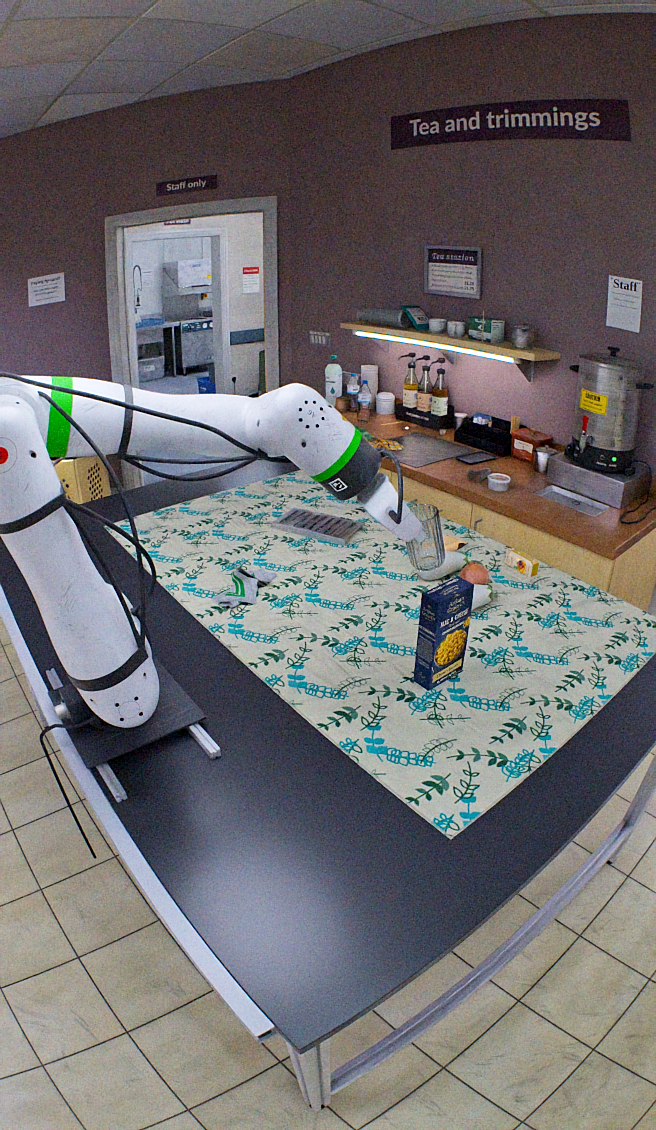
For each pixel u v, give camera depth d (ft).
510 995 4.193
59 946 4.522
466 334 8.504
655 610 7.386
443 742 3.492
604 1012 3.808
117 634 2.597
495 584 5.141
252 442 3.090
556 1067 3.374
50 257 11.245
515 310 7.715
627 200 5.713
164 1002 4.149
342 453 2.925
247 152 9.939
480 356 8.481
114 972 4.370
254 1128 3.009
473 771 3.268
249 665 4.174
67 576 2.372
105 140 9.953
